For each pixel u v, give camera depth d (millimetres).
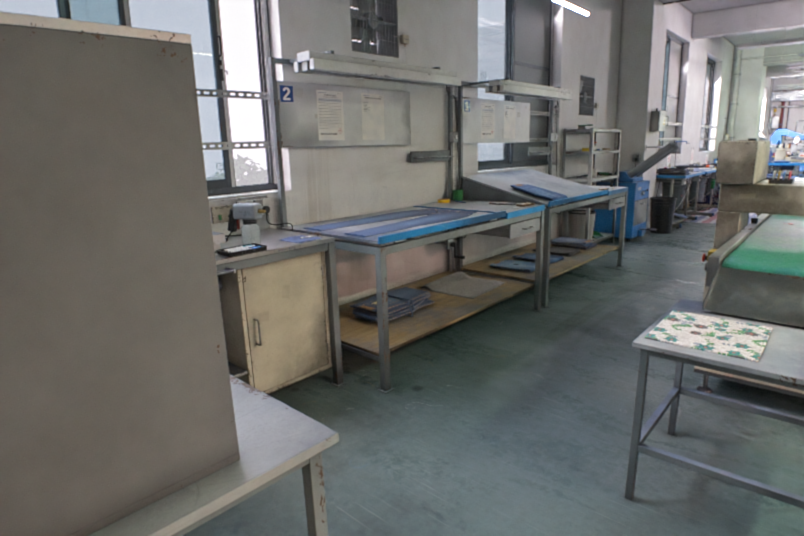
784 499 1418
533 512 1714
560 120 5516
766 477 1832
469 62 4157
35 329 511
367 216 3313
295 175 3041
